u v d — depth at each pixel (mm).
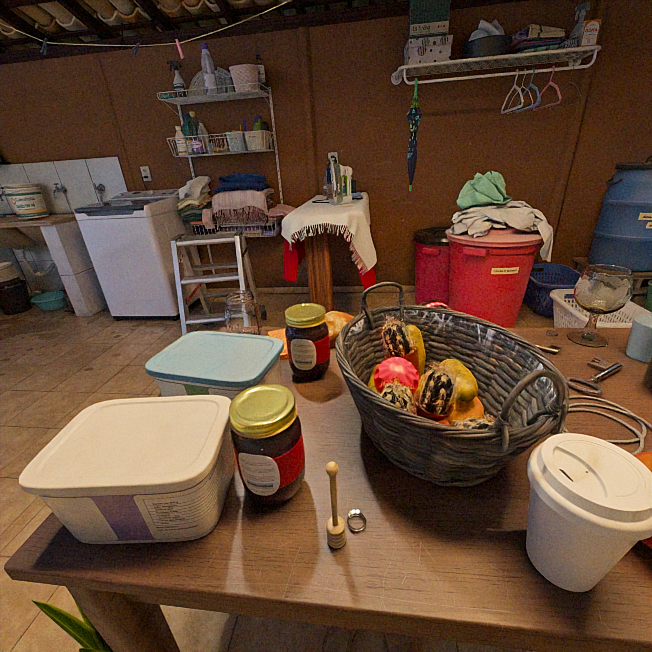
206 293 2613
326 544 359
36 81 2800
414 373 473
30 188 2971
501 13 2267
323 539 364
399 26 2361
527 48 2183
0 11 2399
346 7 2577
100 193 3082
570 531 271
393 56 2438
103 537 365
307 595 318
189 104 2734
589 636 280
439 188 2776
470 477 391
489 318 2078
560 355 658
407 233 2963
